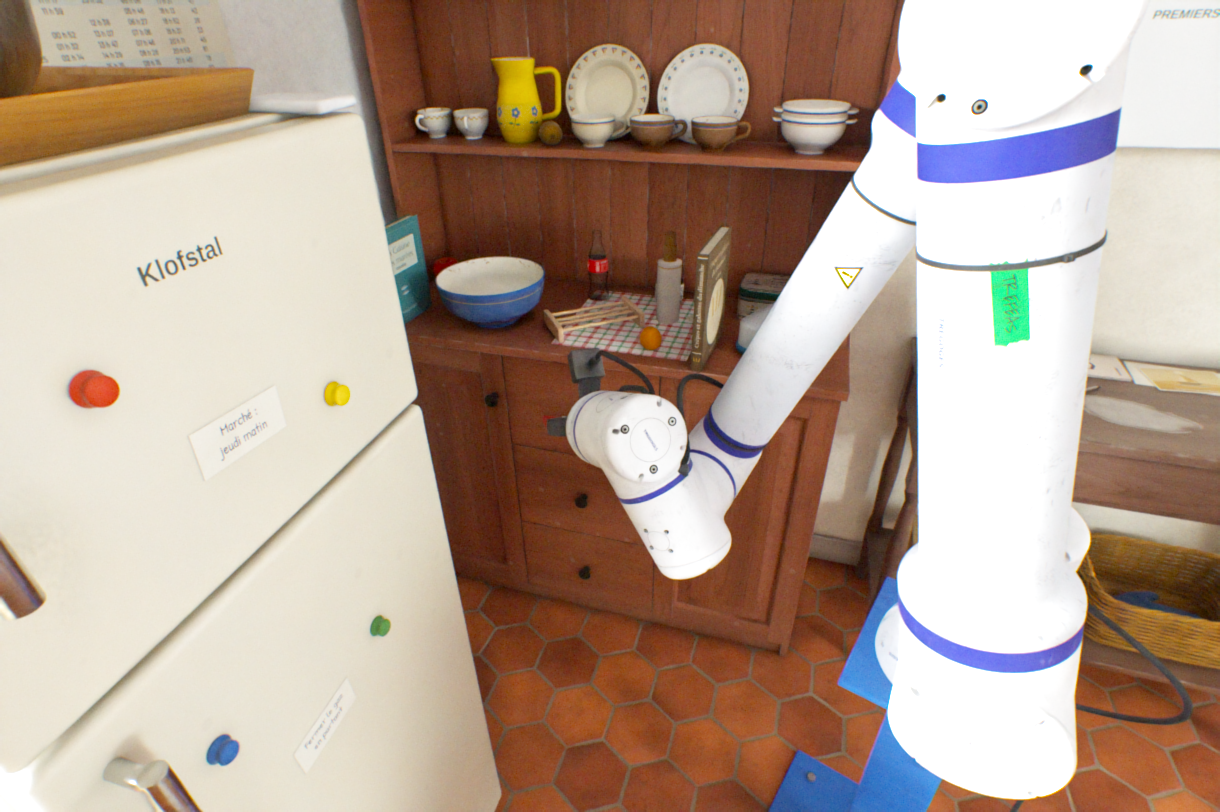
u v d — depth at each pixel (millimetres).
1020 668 575
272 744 691
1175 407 1318
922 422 555
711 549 774
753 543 1573
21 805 478
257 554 644
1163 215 1339
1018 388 475
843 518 1985
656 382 1411
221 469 571
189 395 530
